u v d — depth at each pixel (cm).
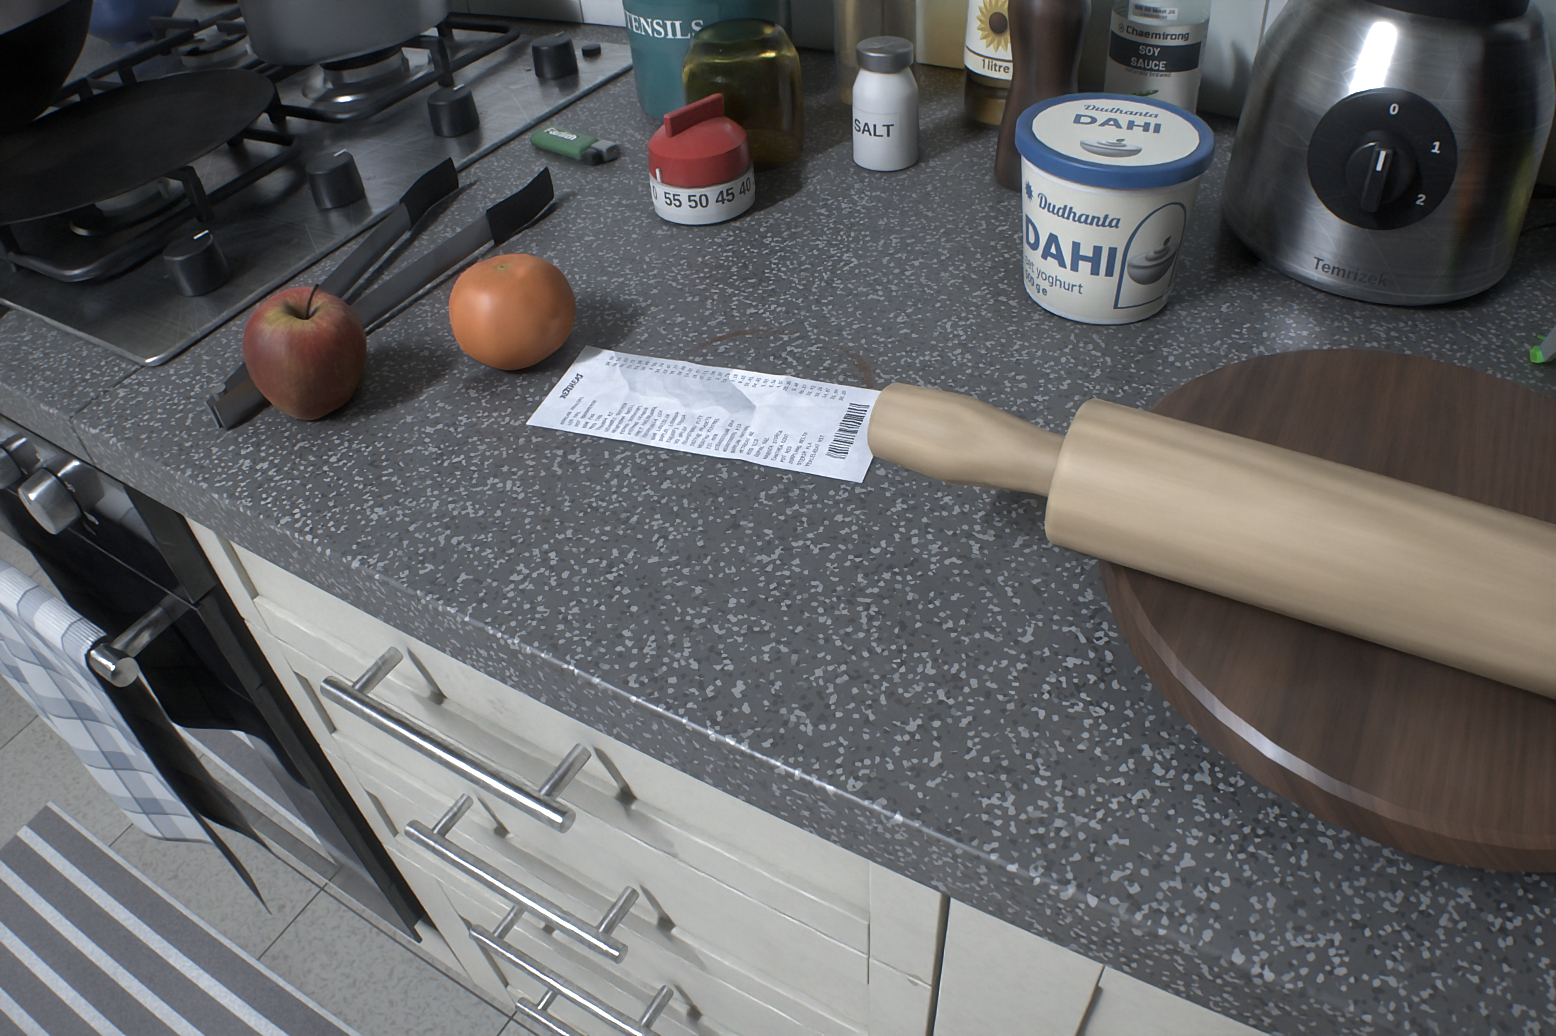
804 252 61.9
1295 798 30.9
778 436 49.5
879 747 36.9
